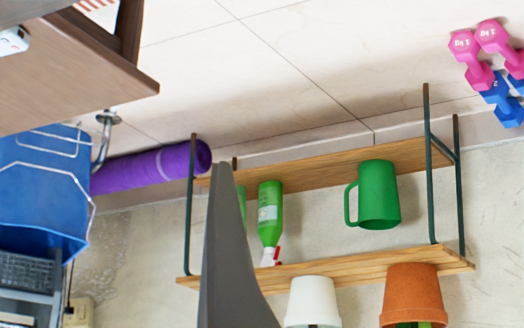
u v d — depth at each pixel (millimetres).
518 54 2020
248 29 1893
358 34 1945
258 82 2140
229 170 130
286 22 1876
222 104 2247
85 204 2019
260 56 2014
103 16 1787
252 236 2506
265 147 2539
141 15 1252
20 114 1263
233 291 108
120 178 2498
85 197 2024
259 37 1930
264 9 1819
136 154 2519
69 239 2155
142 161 2469
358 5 1829
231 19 1848
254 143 2506
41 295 2000
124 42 1215
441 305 2068
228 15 1831
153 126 2355
